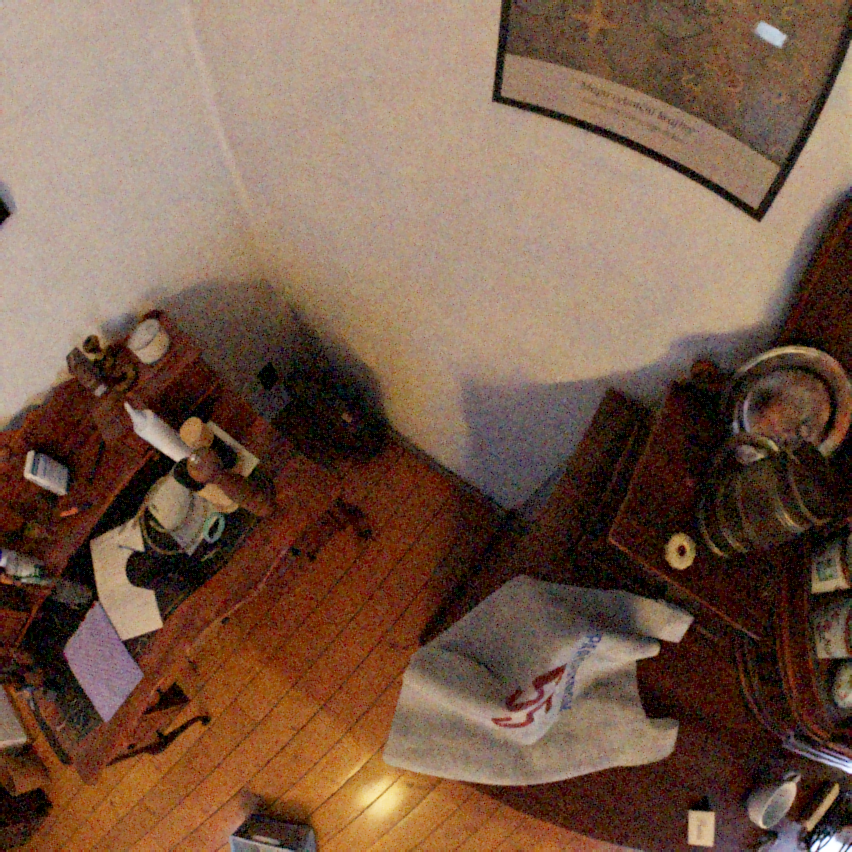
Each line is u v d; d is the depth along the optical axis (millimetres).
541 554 453
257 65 470
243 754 965
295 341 1515
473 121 395
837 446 273
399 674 1194
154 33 359
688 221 321
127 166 552
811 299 239
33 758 570
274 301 1282
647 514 371
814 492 206
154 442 660
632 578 411
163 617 623
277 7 336
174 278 868
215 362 1191
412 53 344
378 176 576
